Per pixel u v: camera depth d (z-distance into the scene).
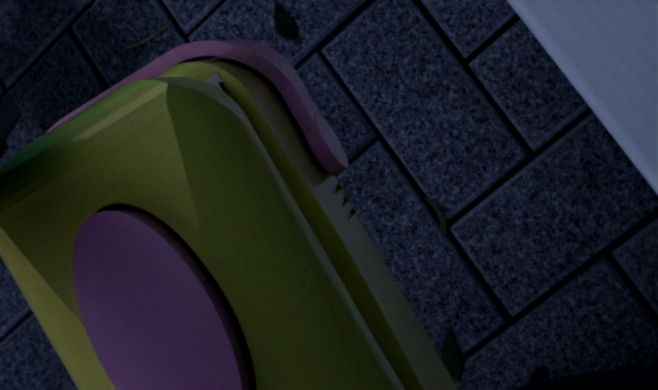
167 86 0.135
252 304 0.134
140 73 0.160
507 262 1.110
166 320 0.131
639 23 0.309
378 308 0.153
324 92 1.191
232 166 0.136
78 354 0.139
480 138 1.123
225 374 0.130
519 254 1.105
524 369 1.102
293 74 0.166
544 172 1.094
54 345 0.143
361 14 1.177
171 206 0.134
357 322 0.140
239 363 0.131
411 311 0.168
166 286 0.131
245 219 0.135
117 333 0.132
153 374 0.131
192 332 0.130
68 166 0.137
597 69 0.314
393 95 1.161
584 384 0.924
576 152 1.081
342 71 1.184
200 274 0.132
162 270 0.131
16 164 0.140
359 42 1.176
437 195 1.142
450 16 1.135
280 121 0.157
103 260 0.132
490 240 1.117
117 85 0.161
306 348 0.135
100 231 0.133
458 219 1.136
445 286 1.136
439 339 1.139
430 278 1.143
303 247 0.138
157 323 0.131
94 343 0.133
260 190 0.137
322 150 0.161
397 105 1.159
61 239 0.137
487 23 1.119
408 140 1.154
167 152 0.134
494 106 1.121
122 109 0.136
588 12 0.315
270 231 0.136
